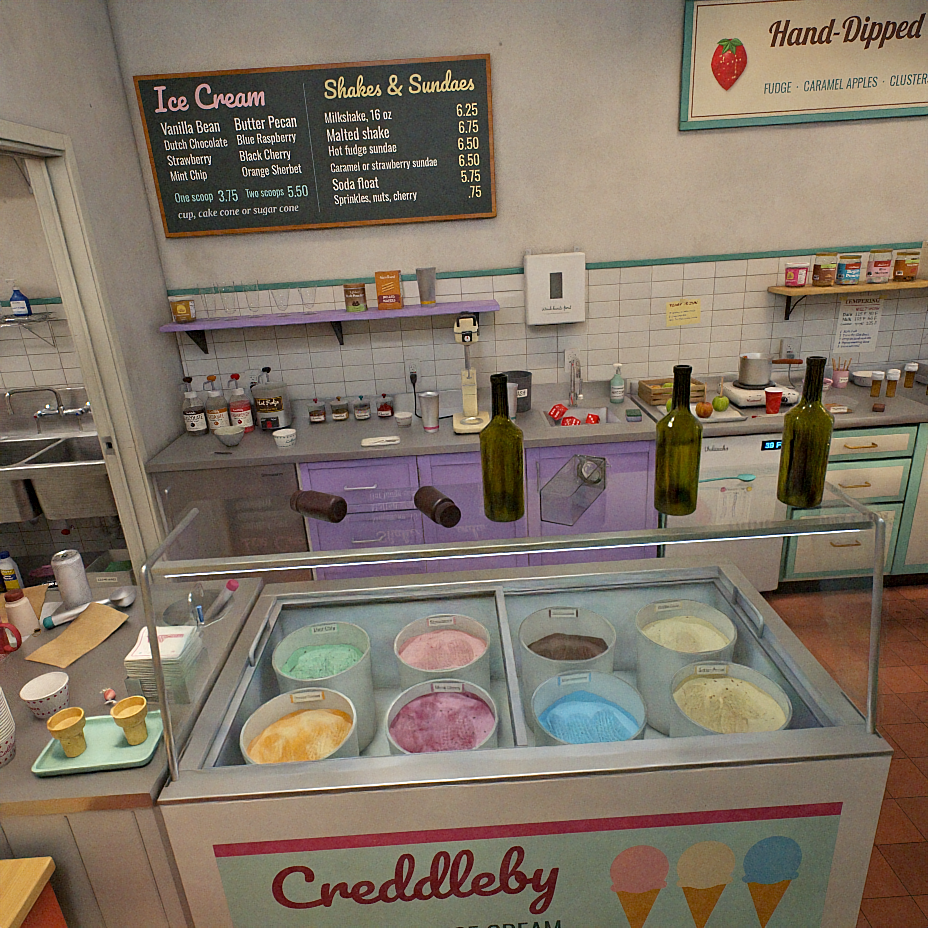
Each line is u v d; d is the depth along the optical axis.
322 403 3.189
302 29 2.776
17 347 3.191
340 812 1.129
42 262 3.067
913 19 2.813
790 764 1.119
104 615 1.584
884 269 2.999
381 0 2.748
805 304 3.224
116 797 1.101
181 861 1.158
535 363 3.287
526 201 3.033
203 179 2.925
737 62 2.851
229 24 2.762
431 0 2.752
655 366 3.309
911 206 3.086
